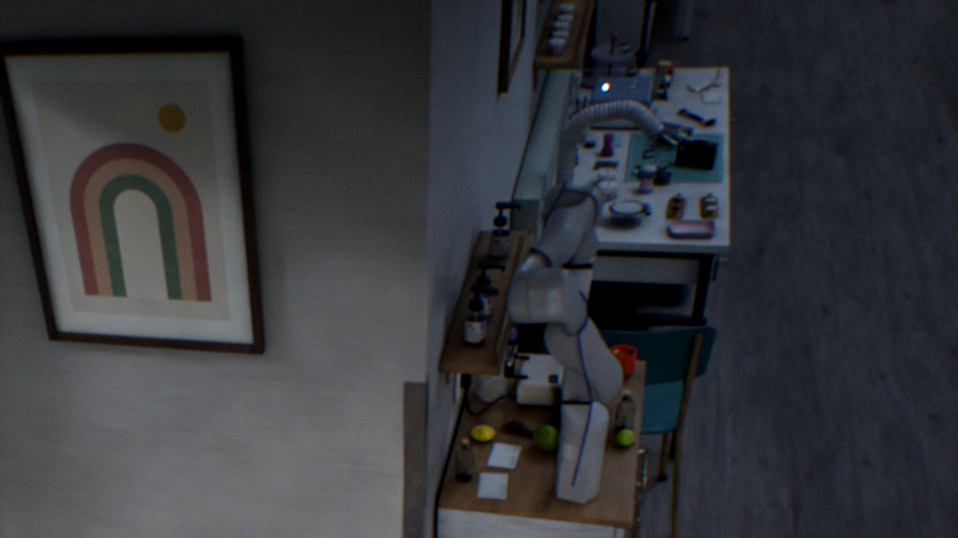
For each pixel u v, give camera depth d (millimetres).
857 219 5019
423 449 2451
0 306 2587
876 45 6377
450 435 2857
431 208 2174
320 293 2312
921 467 3794
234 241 2290
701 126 4113
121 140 2239
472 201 2727
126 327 2496
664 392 3494
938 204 5026
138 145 2233
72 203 2357
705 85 4351
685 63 6528
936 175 5218
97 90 2193
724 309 4630
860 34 6519
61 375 2649
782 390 4192
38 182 2353
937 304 4469
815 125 5744
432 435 2552
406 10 1944
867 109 5803
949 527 3576
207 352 2483
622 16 6394
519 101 3491
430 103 2029
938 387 4091
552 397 2893
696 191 3759
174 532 2828
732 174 5472
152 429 2658
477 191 2793
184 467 2695
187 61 2104
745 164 5530
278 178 2195
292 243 2266
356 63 2022
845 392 4137
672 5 7234
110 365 2587
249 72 2092
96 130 2243
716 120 4134
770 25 6786
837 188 5244
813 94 6012
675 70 4512
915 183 5188
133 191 2296
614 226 3656
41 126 2276
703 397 4221
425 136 2059
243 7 2027
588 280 2487
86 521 2902
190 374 2531
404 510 2563
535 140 3901
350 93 2056
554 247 2217
